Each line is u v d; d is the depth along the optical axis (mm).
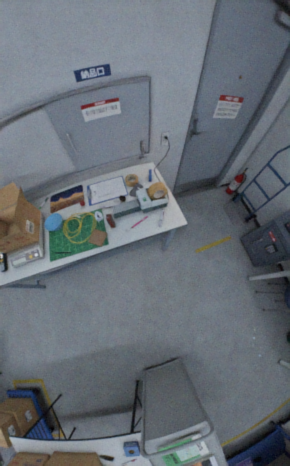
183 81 592
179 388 730
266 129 1068
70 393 1026
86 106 581
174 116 819
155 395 724
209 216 1828
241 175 1619
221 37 376
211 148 1293
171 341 1280
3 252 728
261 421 796
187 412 506
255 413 858
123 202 960
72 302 1428
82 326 1332
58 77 409
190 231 1745
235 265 1572
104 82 505
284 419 742
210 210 1864
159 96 661
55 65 356
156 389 787
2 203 664
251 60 489
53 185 1021
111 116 686
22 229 642
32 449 348
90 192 988
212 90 708
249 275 1518
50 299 1430
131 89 569
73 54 343
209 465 276
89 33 283
